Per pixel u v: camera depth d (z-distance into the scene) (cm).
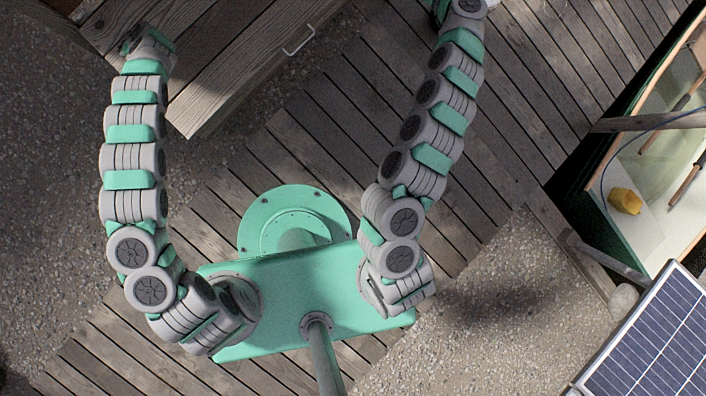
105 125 64.4
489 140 198.9
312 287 99.0
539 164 207.0
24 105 150.5
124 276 64.9
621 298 212.7
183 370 179.4
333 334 101.7
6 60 145.9
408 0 181.2
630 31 211.0
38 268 159.7
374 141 186.1
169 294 66.9
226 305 76.6
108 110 65.2
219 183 173.2
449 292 204.8
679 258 237.8
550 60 201.3
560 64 202.9
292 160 179.0
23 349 161.6
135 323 172.0
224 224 175.8
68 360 166.8
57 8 97.6
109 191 63.3
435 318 204.9
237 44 119.3
